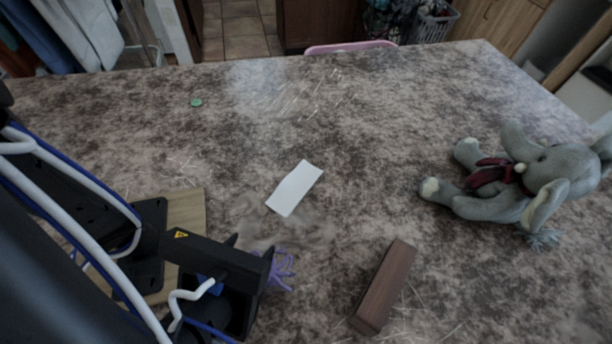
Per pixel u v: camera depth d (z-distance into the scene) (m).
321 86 0.785
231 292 0.307
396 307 0.434
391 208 0.544
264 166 0.601
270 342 0.401
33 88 0.743
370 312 0.364
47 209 0.160
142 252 0.439
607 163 0.406
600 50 1.493
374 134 0.671
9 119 0.165
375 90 0.780
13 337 0.114
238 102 0.731
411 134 0.674
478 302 0.442
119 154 0.610
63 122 0.667
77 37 0.828
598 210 0.554
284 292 0.443
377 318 0.360
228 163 0.603
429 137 0.669
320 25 2.312
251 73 0.815
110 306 0.154
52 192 0.240
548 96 0.782
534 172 0.414
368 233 0.510
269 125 0.680
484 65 0.874
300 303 0.434
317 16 2.246
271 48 2.628
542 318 0.431
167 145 0.631
